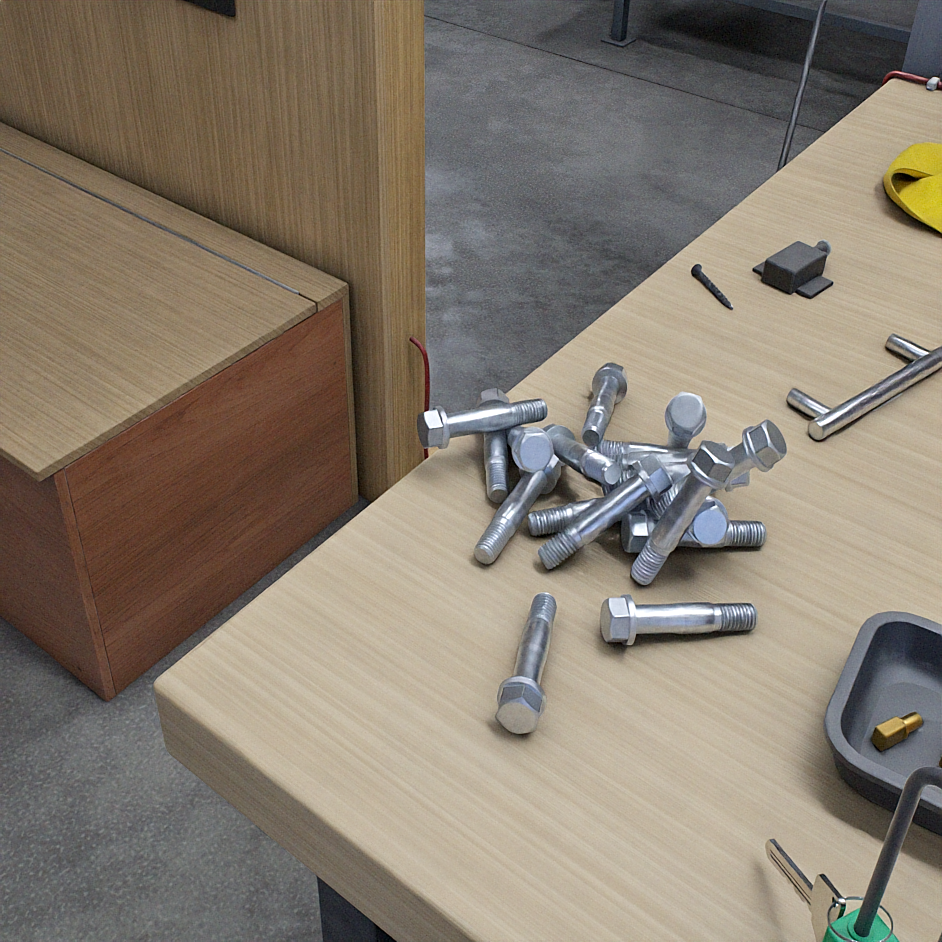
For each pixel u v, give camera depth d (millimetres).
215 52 1705
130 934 1352
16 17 1996
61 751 1551
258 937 1351
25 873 1411
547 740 462
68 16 1898
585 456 554
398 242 1696
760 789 446
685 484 507
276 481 1755
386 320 1740
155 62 1806
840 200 854
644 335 702
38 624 1652
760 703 479
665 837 428
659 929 400
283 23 1587
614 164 3070
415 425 1920
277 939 1350
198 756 483
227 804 1491
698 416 541
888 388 645
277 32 1603
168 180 1925
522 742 460
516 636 505
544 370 669
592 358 680
